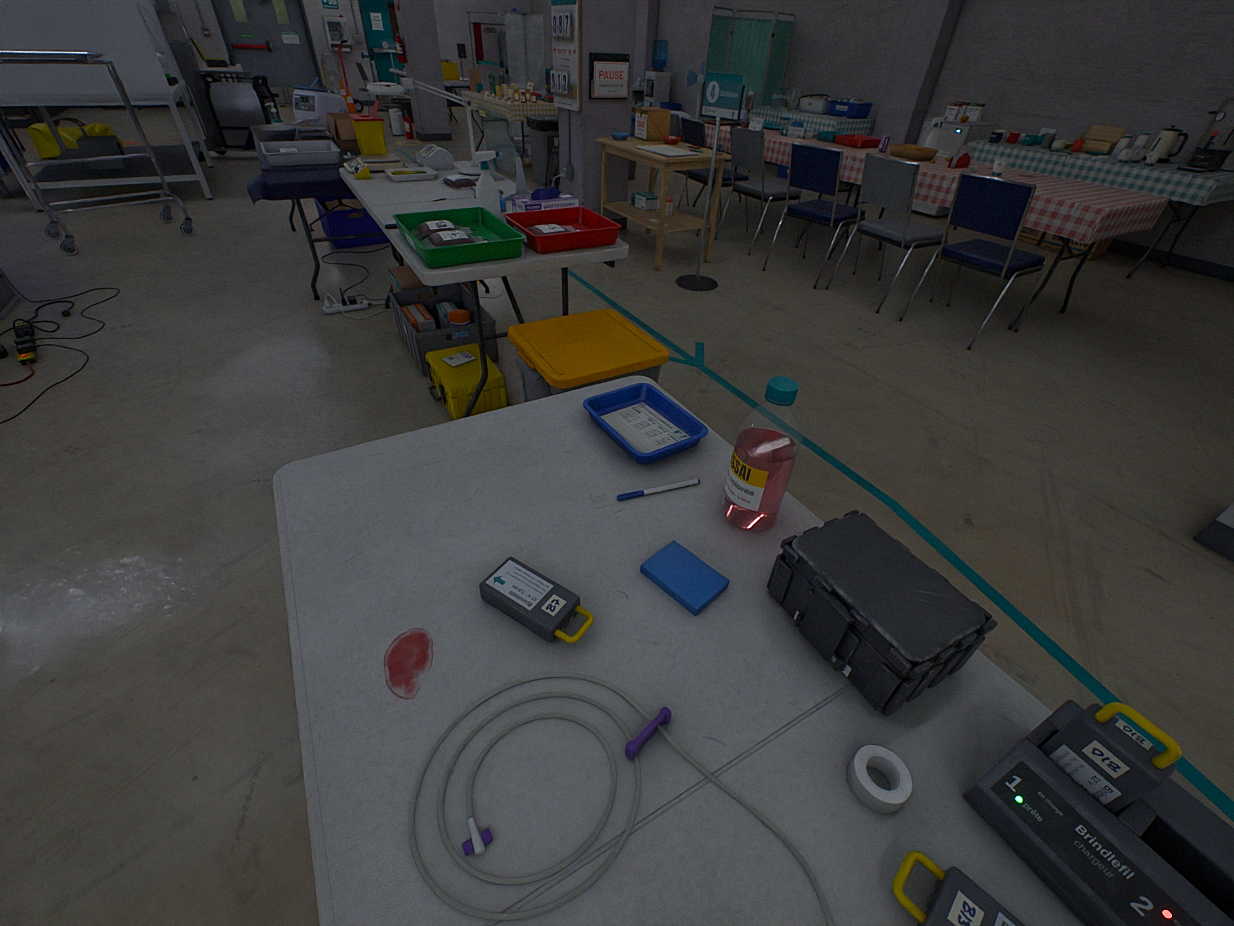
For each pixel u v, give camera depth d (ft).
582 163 14.054
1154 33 13.863
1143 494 6.839
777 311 11.194
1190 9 13.238
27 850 3.492
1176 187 12.470
